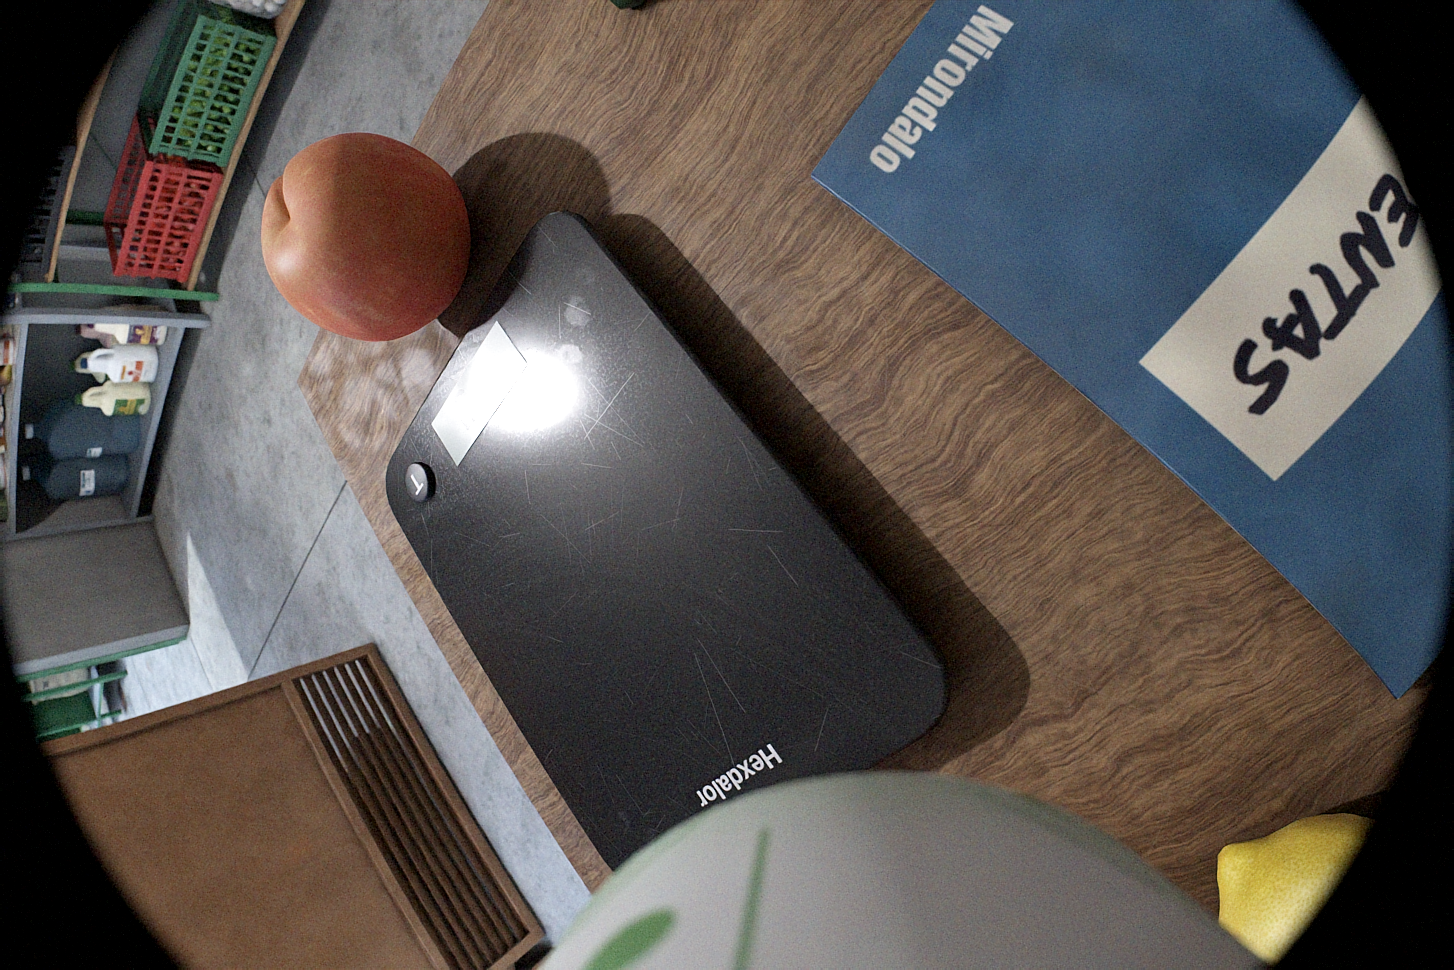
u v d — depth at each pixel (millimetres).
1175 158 141
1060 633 175
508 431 250
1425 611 120
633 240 234
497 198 267
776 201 205
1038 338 161
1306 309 131
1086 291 155
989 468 181
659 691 225
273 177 1988
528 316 239
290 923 1263
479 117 269
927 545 192
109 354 2213
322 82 1806
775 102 202
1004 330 175
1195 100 137
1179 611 159
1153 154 143
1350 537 130
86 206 1985
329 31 1777
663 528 217
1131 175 147
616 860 244
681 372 208
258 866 1299
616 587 230
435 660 1733
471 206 276
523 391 244
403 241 230
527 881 1642
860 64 187
